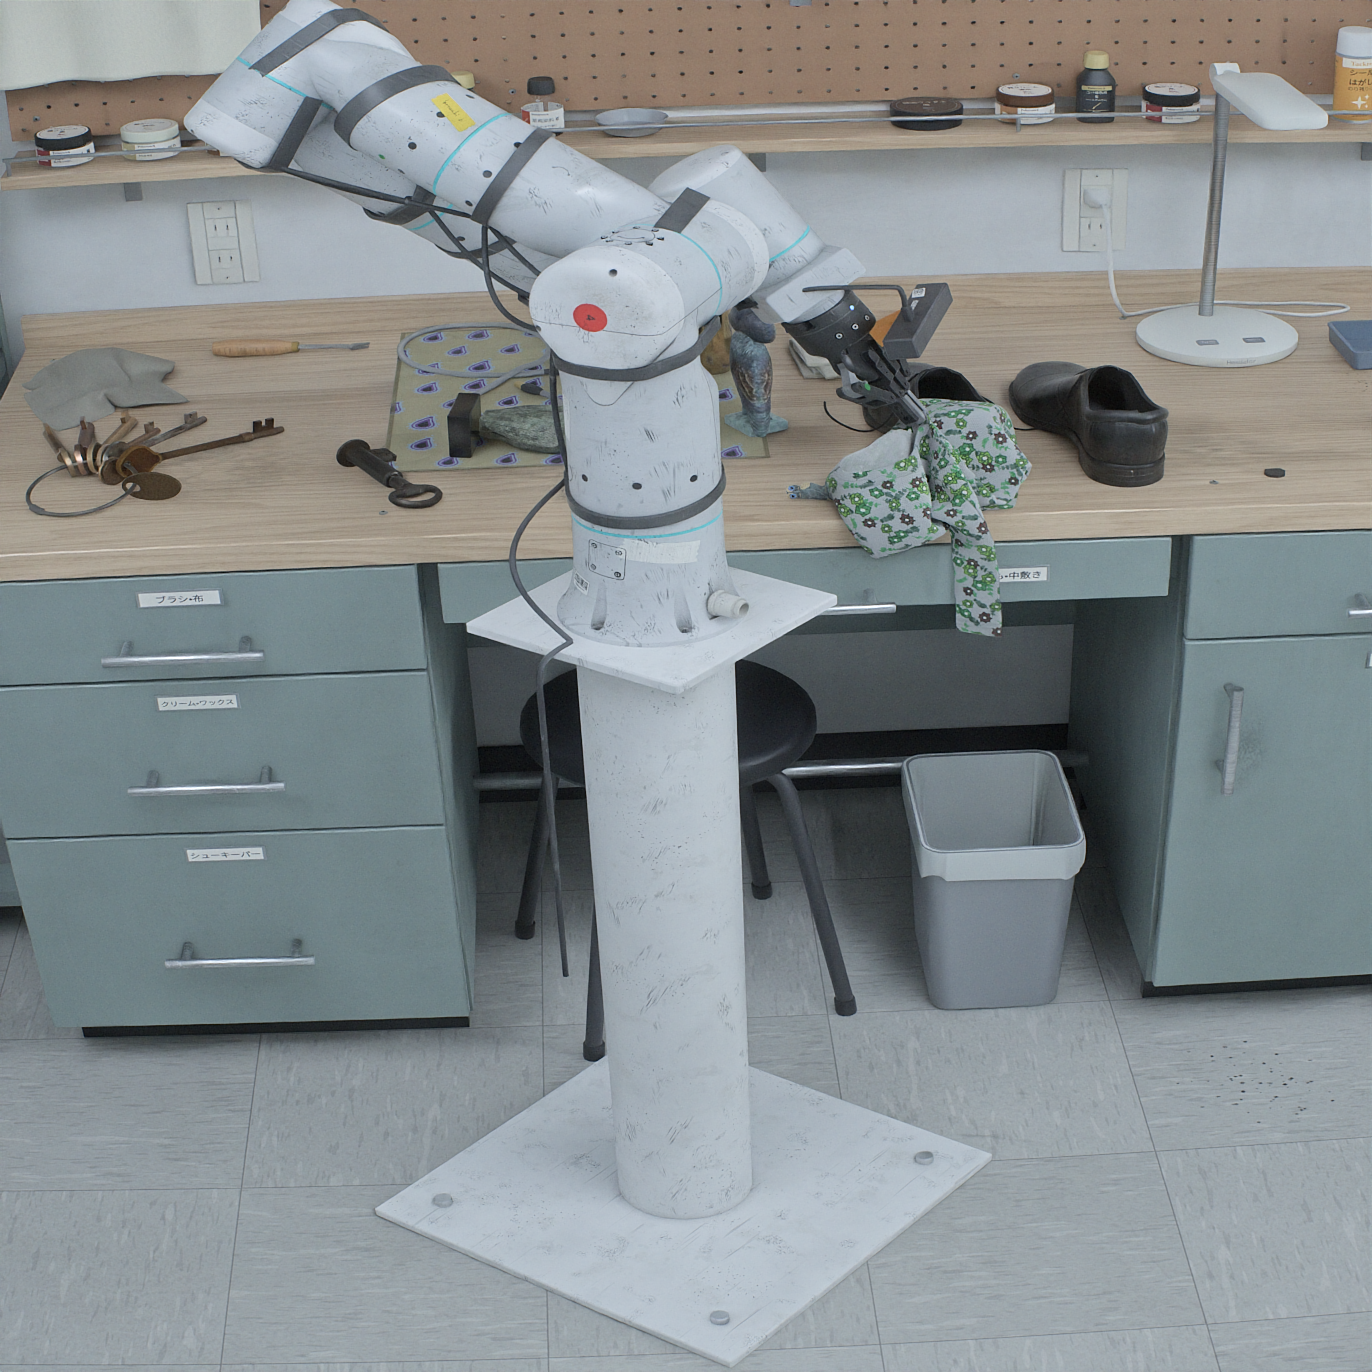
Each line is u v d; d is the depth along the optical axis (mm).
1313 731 2910
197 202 3163
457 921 3023
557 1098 3084
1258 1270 2786
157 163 3034
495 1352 2709
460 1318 2758
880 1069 3136
